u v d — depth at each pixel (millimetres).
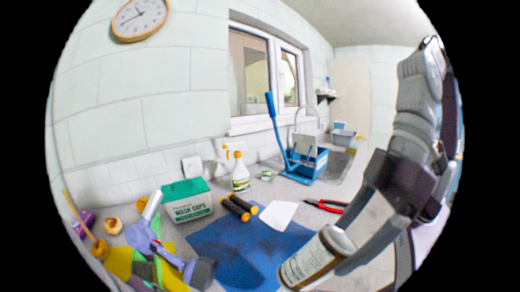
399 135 80
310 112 1332
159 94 437
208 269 144
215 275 175
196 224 345
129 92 343
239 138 728
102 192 259
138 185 399
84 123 197
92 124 232
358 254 65
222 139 661
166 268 156
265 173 653
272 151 923
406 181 53
